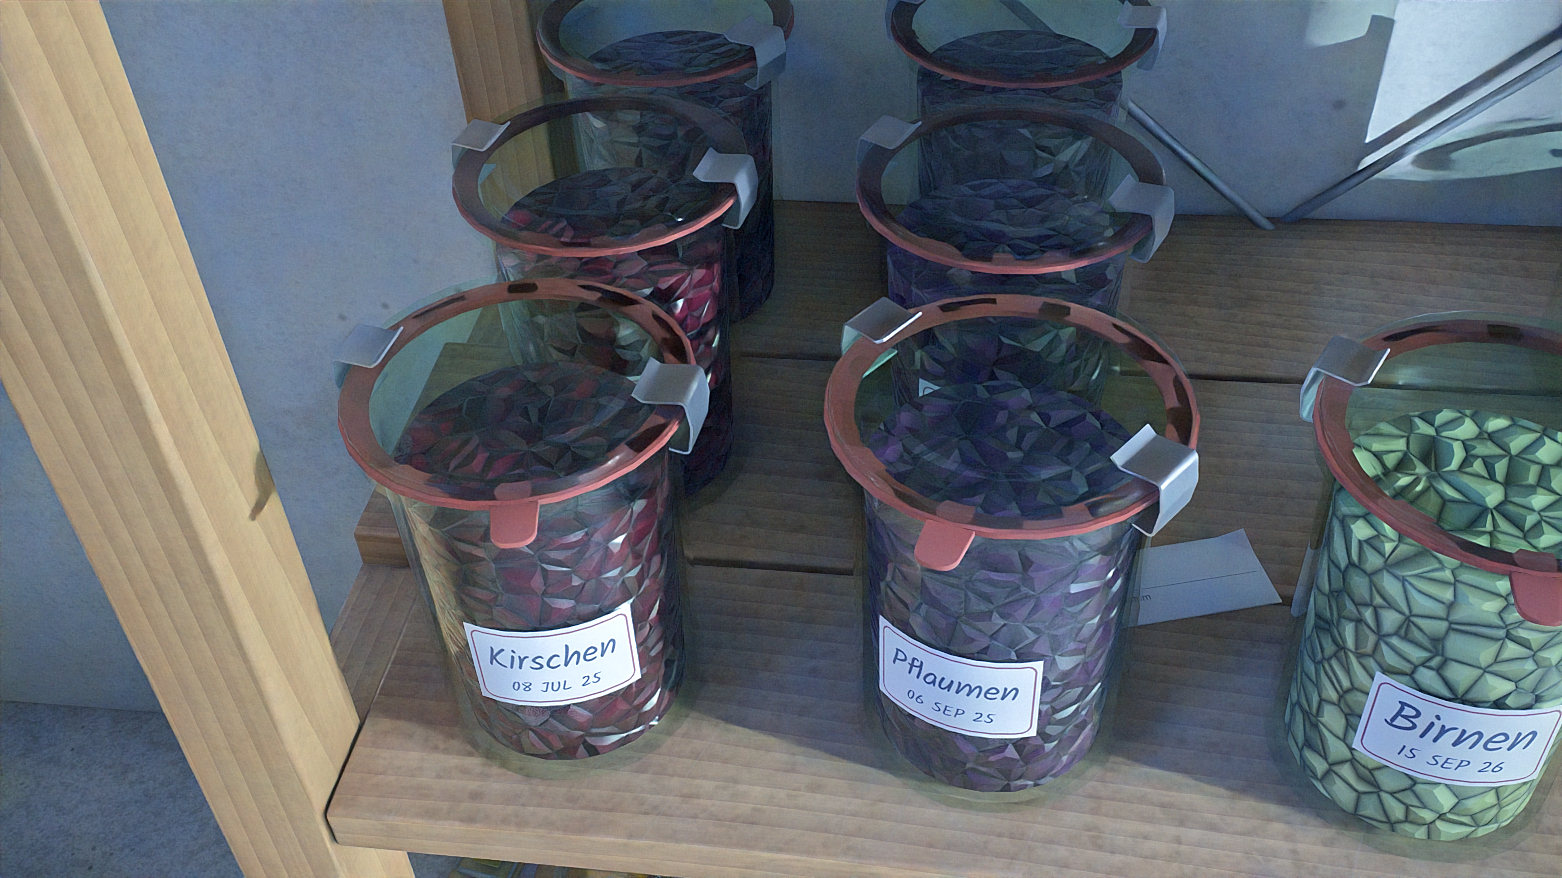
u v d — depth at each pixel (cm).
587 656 48.9
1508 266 73.1
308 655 50.9
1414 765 46.3
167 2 78.4
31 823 113.4
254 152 83.9
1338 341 45.6
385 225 85.9
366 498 101.1
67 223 36.8
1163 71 73.5
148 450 41.6
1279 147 75.3
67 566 110.1
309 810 52.5
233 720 49.6
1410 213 76.8
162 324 40.8
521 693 49.7
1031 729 48.1
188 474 42.6
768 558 60.8
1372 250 74.6
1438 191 75.8
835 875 50.9
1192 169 74.7
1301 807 51.1
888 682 49.2
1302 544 60.1
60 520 106.8
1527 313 70.3
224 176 85.2
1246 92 73.7
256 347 93.5
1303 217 77.7
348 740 54.6
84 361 39.7
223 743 50.5
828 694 55.5
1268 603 57.7
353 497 101.2
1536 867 49.0
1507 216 76.2
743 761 53.4
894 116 77.1
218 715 49.5
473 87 73.7
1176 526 61.1
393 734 55.0
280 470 100.4
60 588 111.9
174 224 41.1
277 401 96.3
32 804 114.7
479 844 52.5
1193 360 68.9
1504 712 43.9
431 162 82.7
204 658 47.6
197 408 42.8
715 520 62.5
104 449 41.9
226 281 90.3
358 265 88.1
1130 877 49.4
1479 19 69.8
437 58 78.4
